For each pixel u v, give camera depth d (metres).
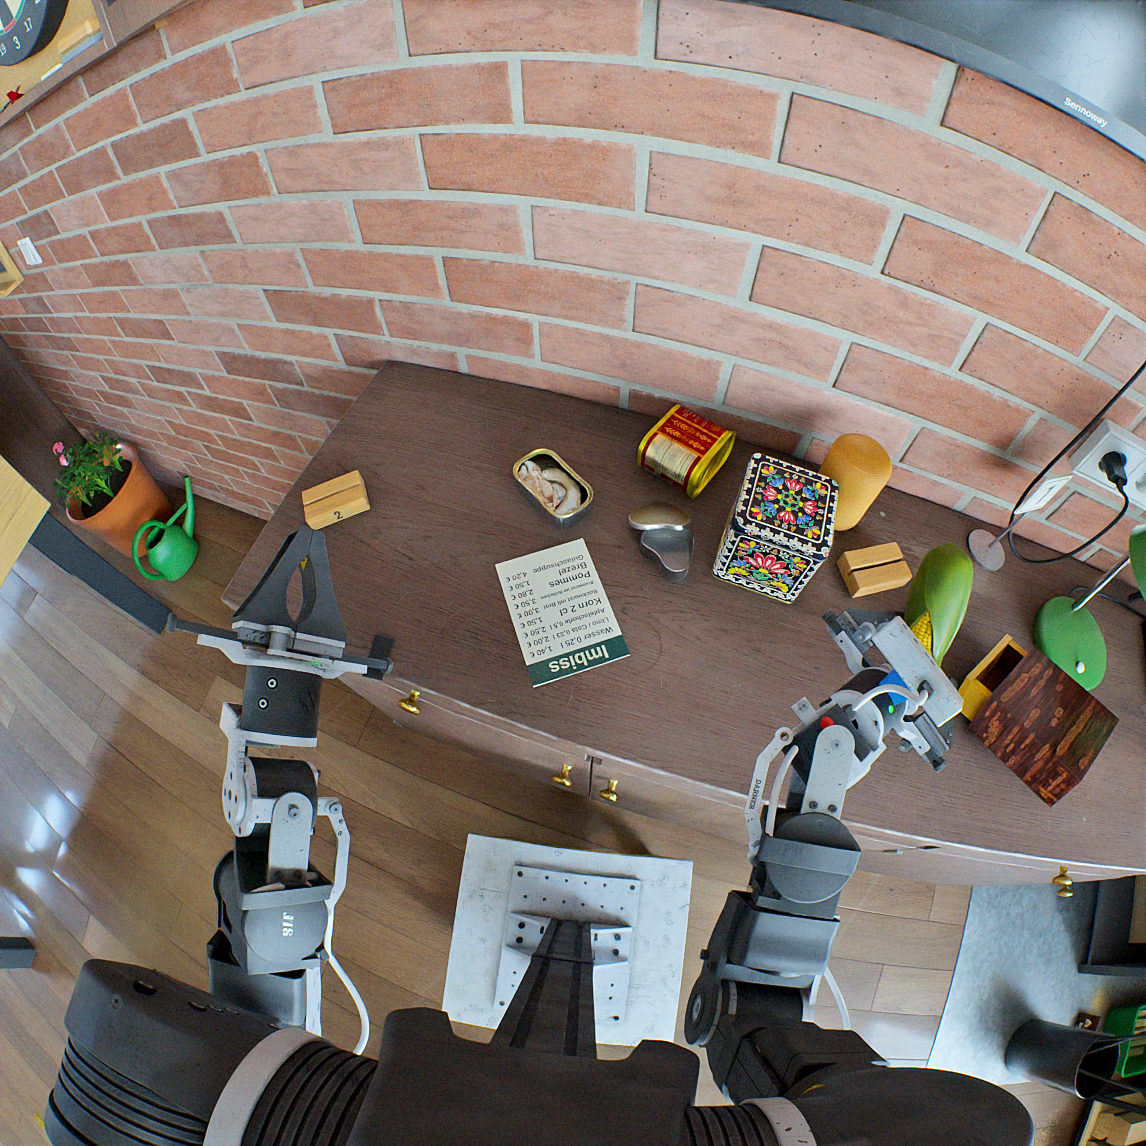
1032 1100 0.731
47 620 1.461
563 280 0.582
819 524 0.510
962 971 0.988
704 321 0.572
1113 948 0.892
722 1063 0.244
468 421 0.720
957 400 0.522
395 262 0.623
